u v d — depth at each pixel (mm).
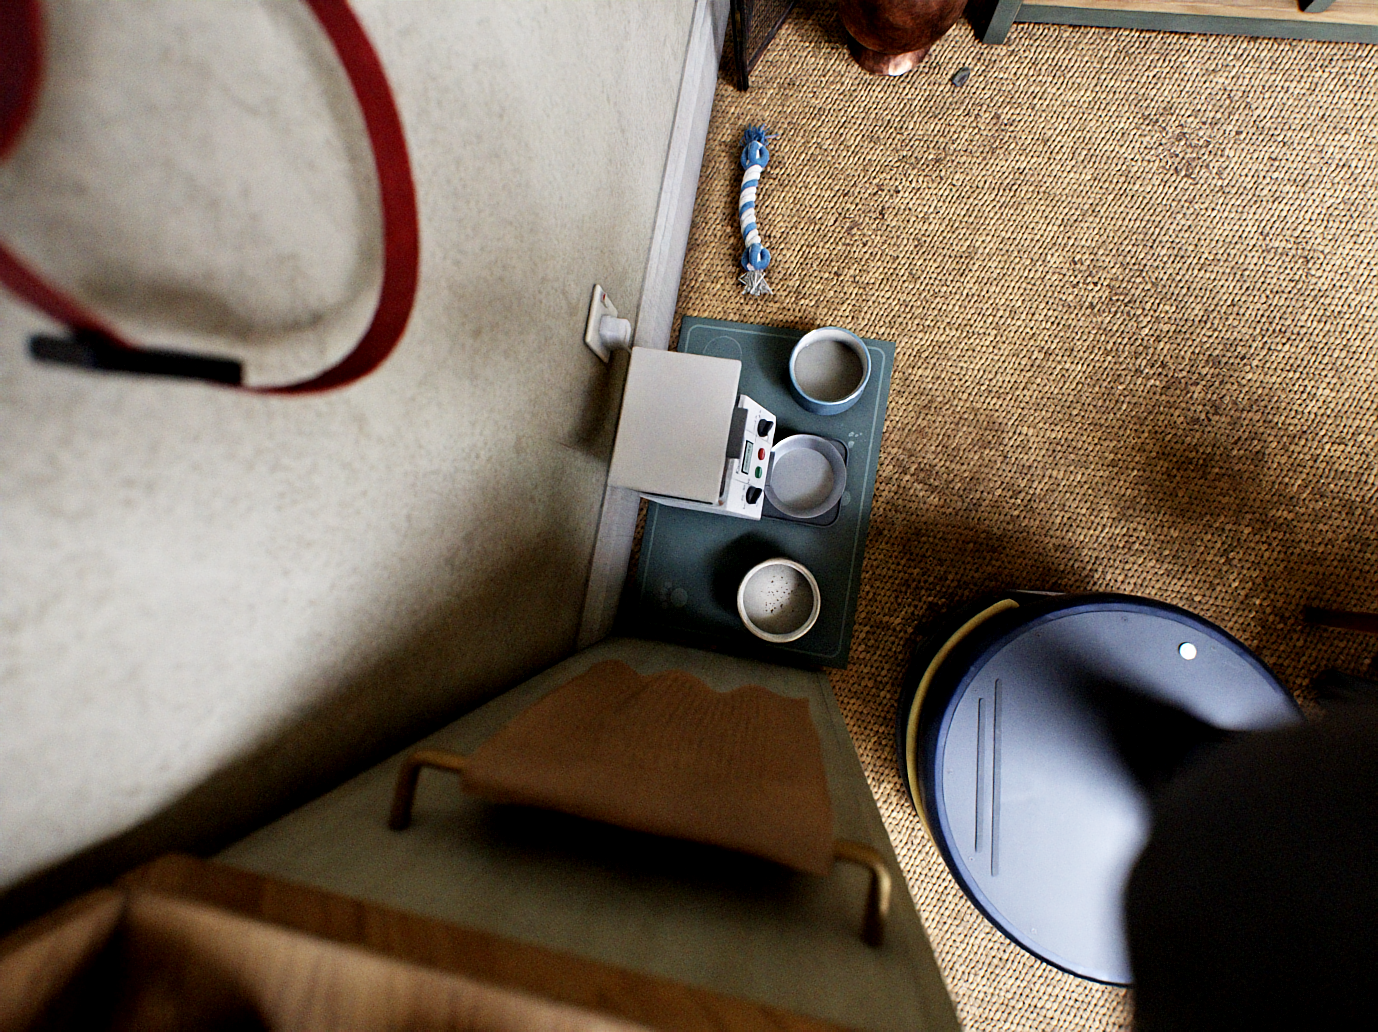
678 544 1034
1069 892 688
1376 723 64
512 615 636
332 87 308
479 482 522
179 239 247
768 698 524
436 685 506
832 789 501
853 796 493
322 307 324
